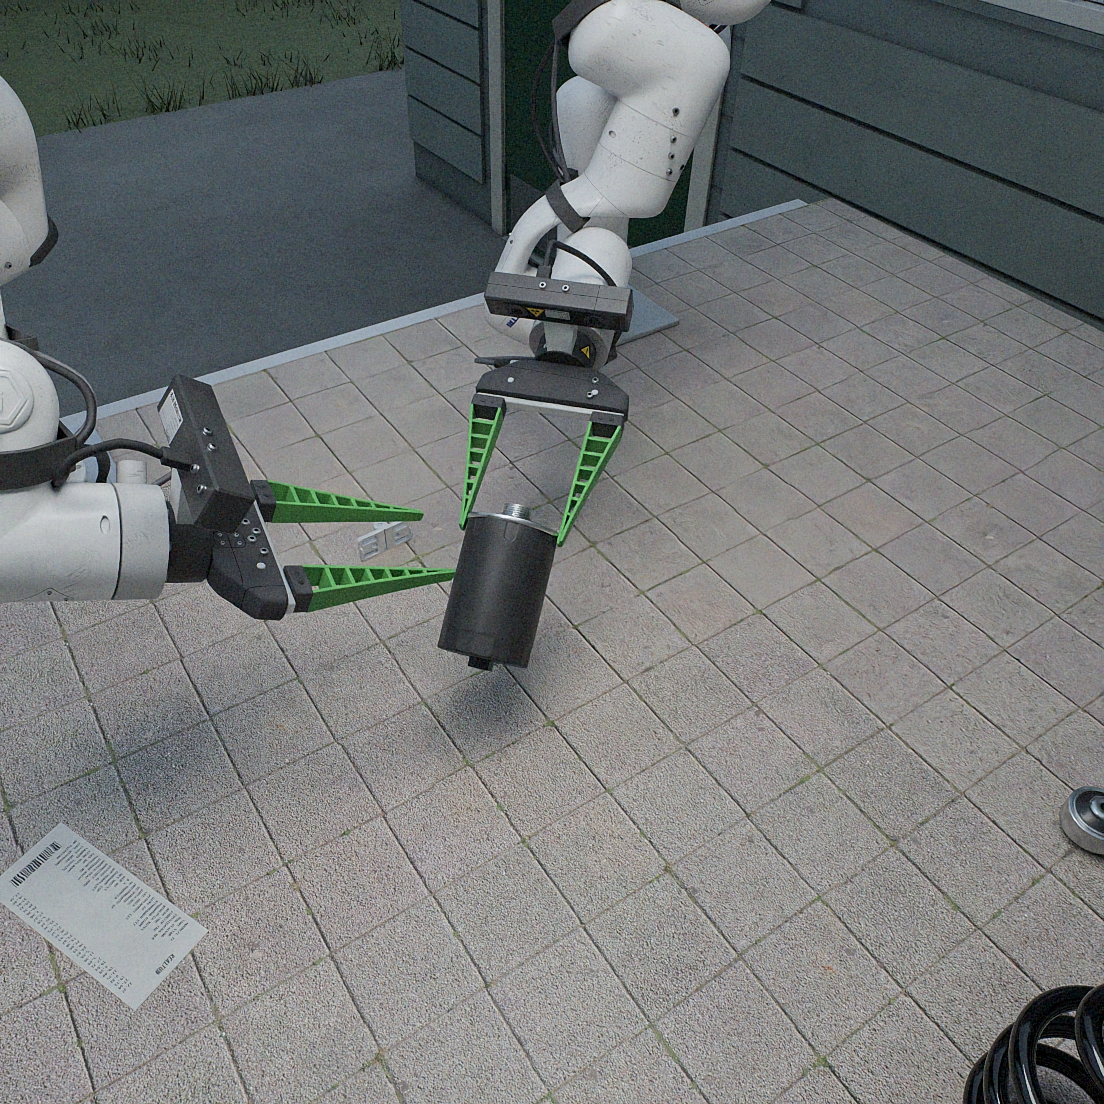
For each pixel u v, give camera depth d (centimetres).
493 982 68.5
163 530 59.8
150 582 60.3
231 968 68.7
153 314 301.5
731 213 249.7
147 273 320.6
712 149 246.5
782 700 87.5
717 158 248.1
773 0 215.5
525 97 305.0
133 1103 62.3
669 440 115.9
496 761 82.0
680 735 84.4
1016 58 177.4
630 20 81.7
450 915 72.0
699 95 85.3
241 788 79.5
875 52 198.6
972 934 71.9
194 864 74.5
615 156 88.4
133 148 397.7
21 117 83.5
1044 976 69.8
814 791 80.6
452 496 107.3
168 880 73.5
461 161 349.4
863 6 198.3
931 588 98.6
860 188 214.5
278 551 100.1
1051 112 174.8
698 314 138.0
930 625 94.8
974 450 115.9
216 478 55.5
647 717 85.8
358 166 389.9
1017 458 115.0
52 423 56.3
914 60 192.3
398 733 83.9
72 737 82.7
